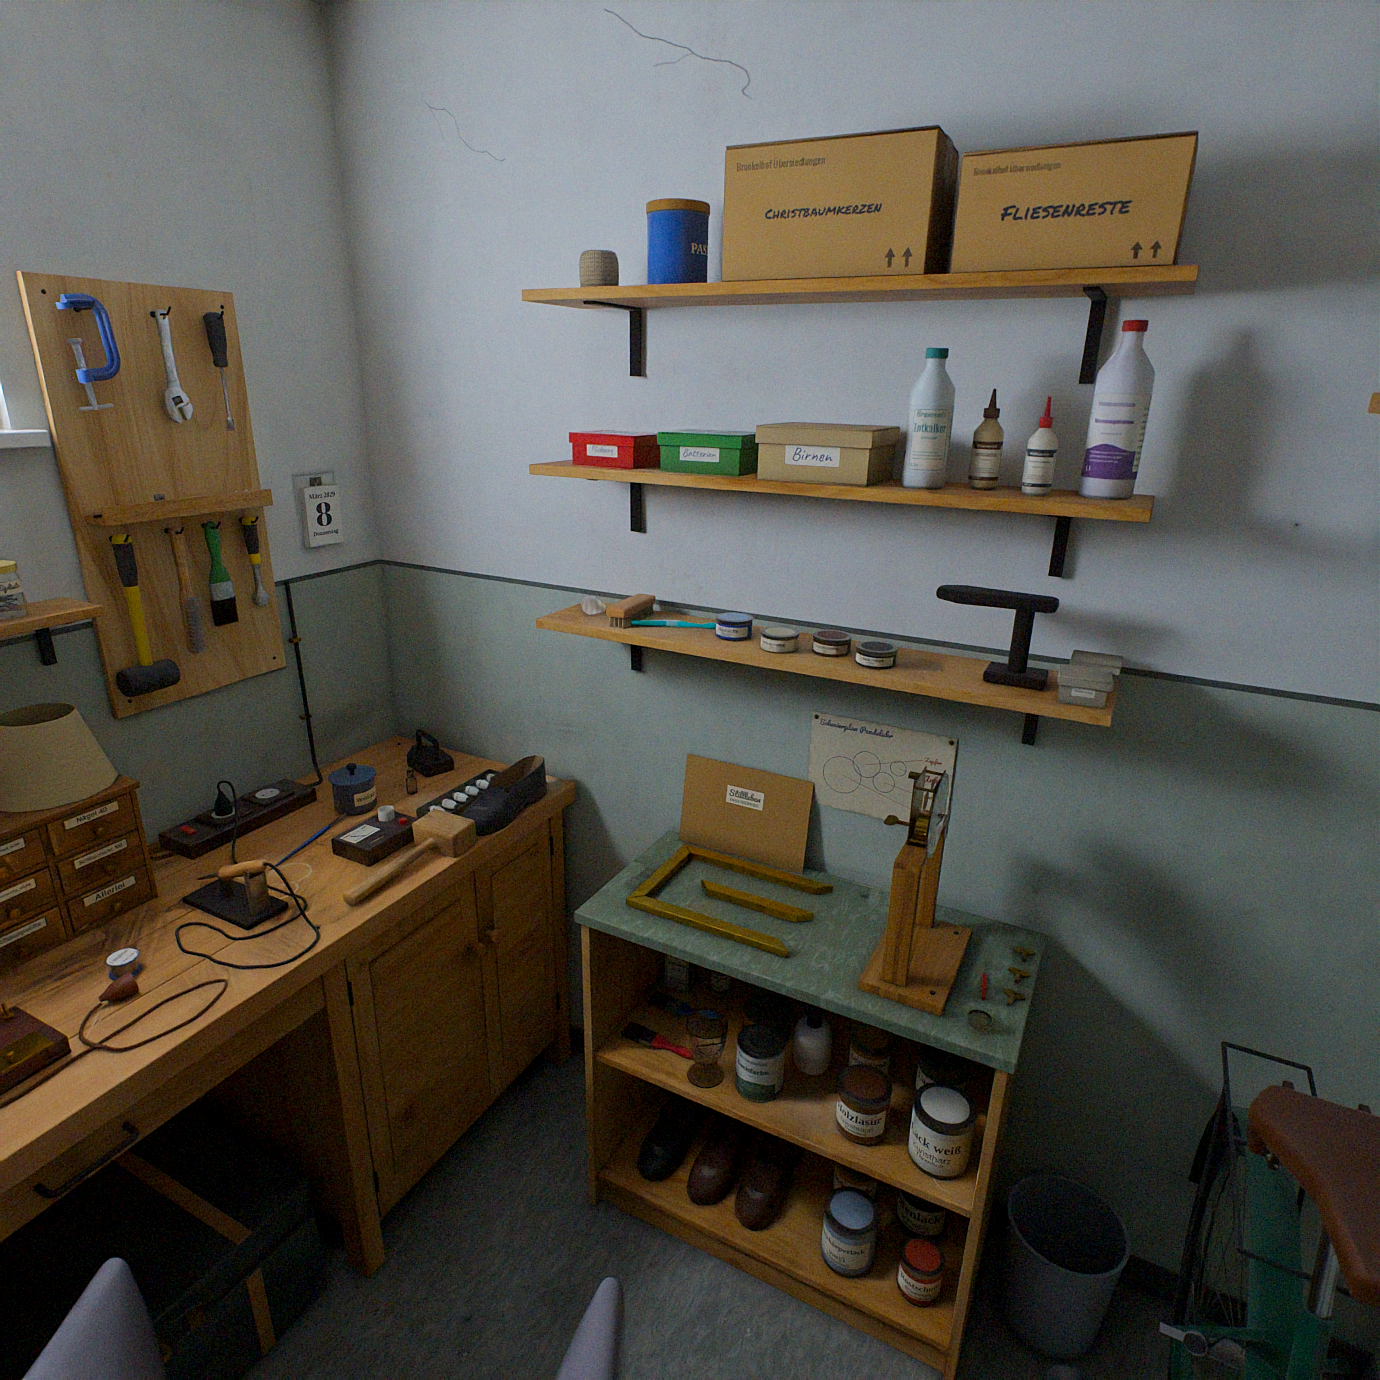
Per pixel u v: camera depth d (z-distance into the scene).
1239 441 1.358
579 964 2.402
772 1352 1.734
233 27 1.740
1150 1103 1.740
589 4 1.632
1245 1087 1.642
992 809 1.717
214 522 1.833
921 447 1.422
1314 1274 0.983
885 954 1.534
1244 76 1.232
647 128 1.649
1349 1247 0.871
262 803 1.970
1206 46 1.242
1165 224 1.165
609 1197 2.033
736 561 1.824
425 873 1.787
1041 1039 1.811
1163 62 1.269
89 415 1.611
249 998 1.425
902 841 1.830
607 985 1.894
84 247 1.574
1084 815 1.636
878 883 1.886
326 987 1.611
